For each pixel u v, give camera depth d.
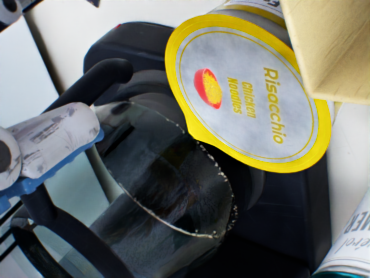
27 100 0.577
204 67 0.302
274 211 0.466
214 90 0.309
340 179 0.460
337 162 0.450
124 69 0.386
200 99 0.321
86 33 0.535
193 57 0.302
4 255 0.592
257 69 0.281
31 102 0.581
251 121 0.308
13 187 0.152
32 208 0.358
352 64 0.255
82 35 0.541
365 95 0.235
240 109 0.307
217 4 0.420
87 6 0.509
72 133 0.165
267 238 0.497
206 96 0.316
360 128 0.414
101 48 0.464
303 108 0.280
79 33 0.542
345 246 0.356
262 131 0.308
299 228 0.461
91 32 0.530
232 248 0.509
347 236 0.364
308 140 0.291
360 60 0.256
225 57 0.289
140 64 0.447
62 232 0.365
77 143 0.166
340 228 0.499
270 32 0.266
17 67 0.559
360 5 0.273
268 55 0.271
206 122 0.330
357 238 0.354
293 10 0.231
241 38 0.274
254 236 0.507
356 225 0.367
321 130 0.282
